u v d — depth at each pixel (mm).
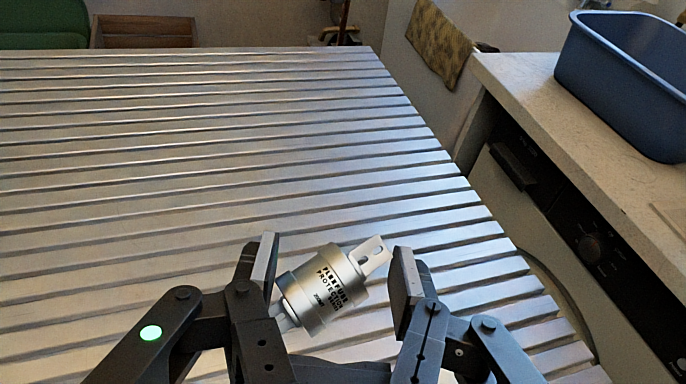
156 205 602
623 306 709
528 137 859
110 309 495
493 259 652
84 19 1824
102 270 522
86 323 476
